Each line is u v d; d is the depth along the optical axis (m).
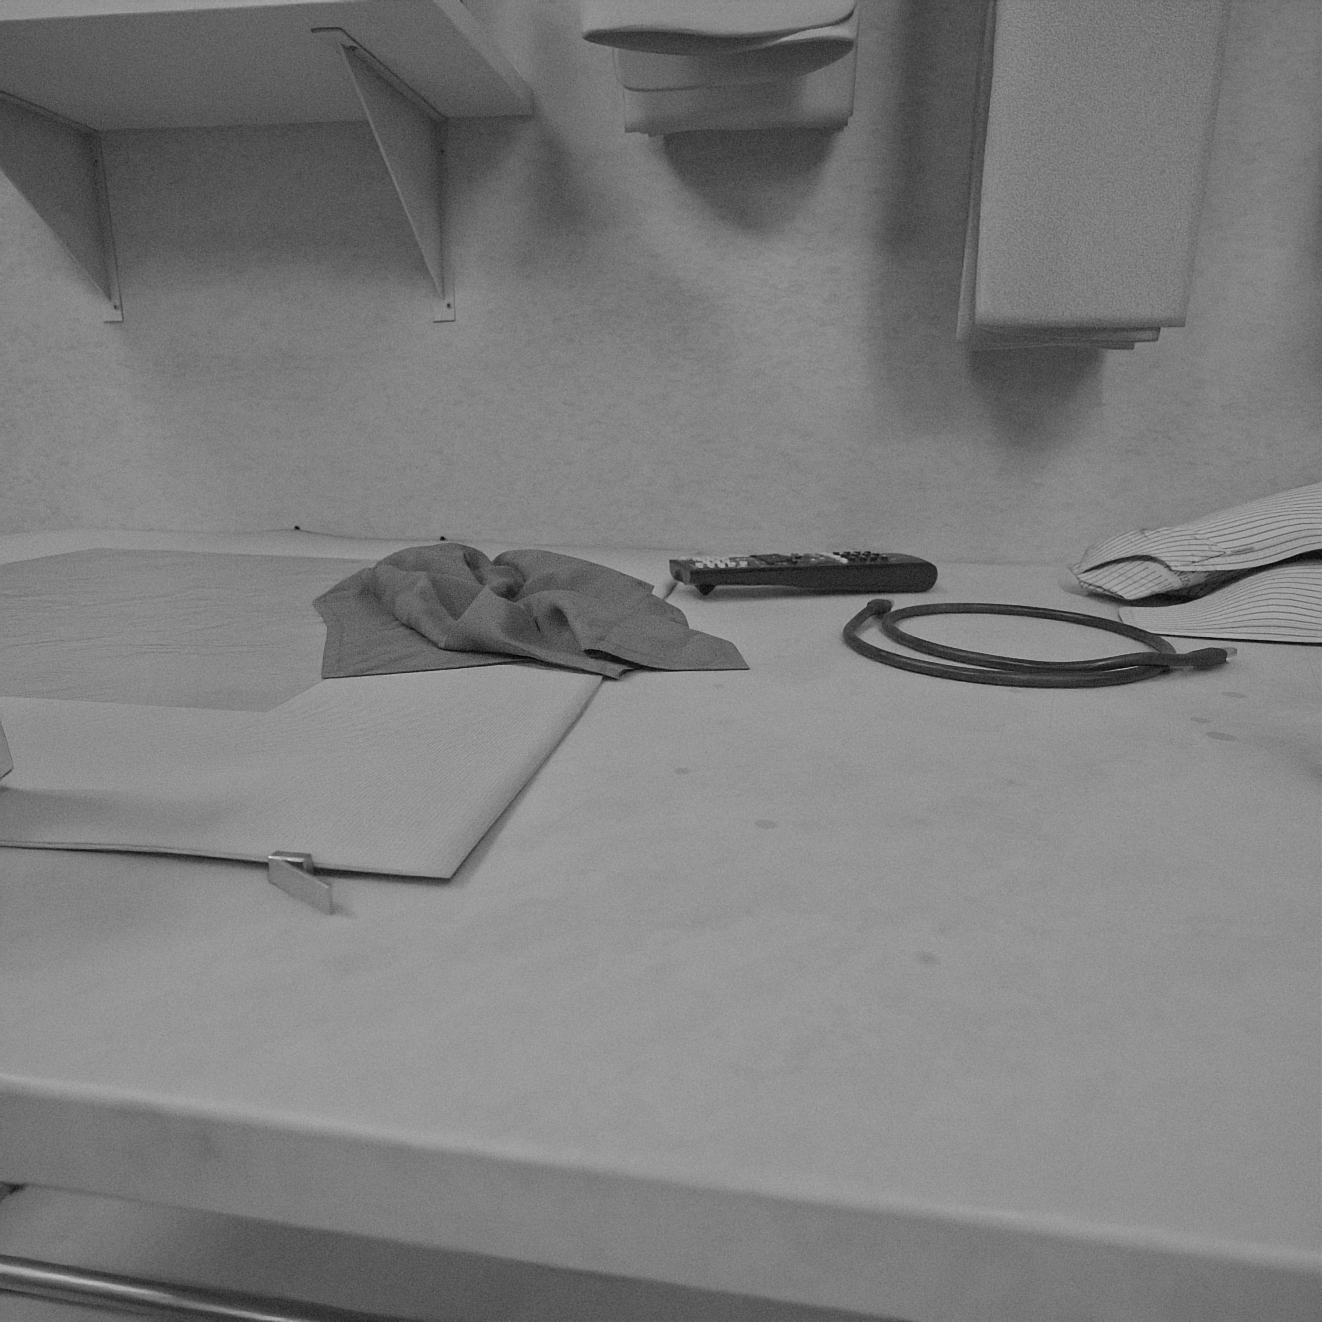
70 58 0.744
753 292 0.876
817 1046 0.199
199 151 0.924
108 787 0.325
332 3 0.639
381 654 0.511
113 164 0.941
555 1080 0.188
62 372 1.007
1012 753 0.379
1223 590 0.648
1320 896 0.267
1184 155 0.661
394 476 0.978
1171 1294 0.155
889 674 0.496
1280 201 0.791
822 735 0.398
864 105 0.822
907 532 0.910
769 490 0.921
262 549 0.912
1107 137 0.666
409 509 0.985
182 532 1.026
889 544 0.916
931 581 0.737
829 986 0.221
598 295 0.899
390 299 0.931
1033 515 0.888
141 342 0.984
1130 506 0.872
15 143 0.849
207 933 0.239
